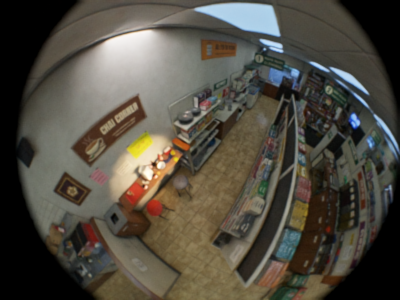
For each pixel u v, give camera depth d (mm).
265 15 369
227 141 3612
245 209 1184
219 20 751
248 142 3591
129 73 902
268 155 1942
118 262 528
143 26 579
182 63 1474
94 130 800
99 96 719
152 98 1375
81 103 553
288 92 5093
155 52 1009
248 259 584
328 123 3359
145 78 1121
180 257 1469
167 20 613
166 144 2095
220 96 3150
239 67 3345
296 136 1203
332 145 2084
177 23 798
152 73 1164
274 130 3002
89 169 835
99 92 699
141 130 1452
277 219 699
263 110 4976
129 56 776
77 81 410
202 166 3012
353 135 1961
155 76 1228
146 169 1596
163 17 499
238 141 3616
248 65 3886
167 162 1949
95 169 924
